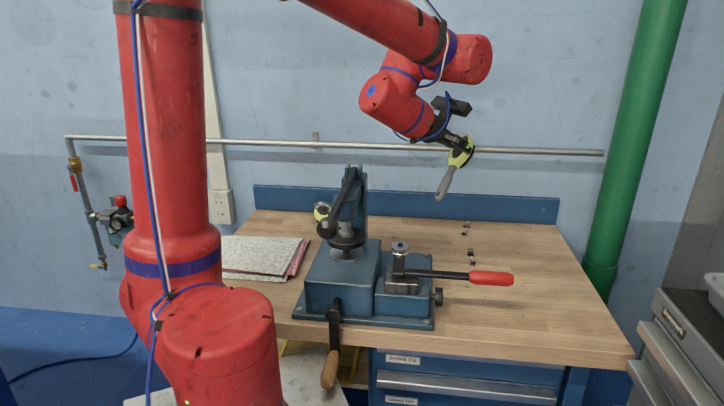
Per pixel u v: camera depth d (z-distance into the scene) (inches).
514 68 47.25
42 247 67.24
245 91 52.62
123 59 23.64
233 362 22.14
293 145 52.22
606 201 46.61
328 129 53.03
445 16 46.18
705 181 48.65
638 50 40.79
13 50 54.84
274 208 57.60
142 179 25.47
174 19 23.12
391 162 53.56
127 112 24.62
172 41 23.37
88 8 51.34
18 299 72.58
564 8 44.31
